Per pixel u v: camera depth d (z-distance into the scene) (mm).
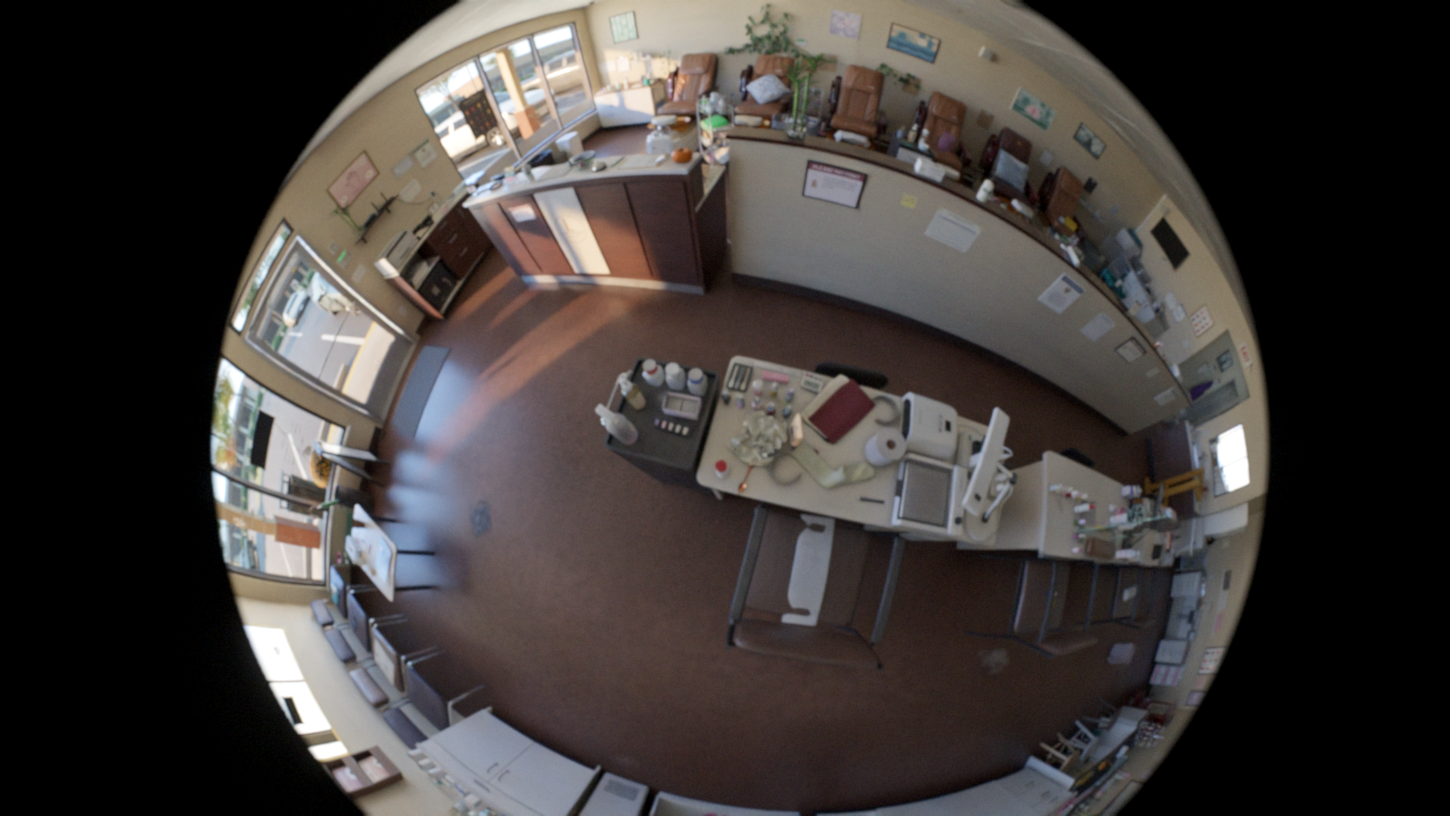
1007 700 1352
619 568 1693
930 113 1977
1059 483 1052
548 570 1674
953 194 1026
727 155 2608
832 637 1002
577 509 1779
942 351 2084
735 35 1750
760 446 1080
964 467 1039
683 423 1105
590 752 1324
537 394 1981
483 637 1514
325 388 1131
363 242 994
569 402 1962
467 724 1016
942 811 870
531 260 1961
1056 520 1006
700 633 1601
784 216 1551
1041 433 1919
